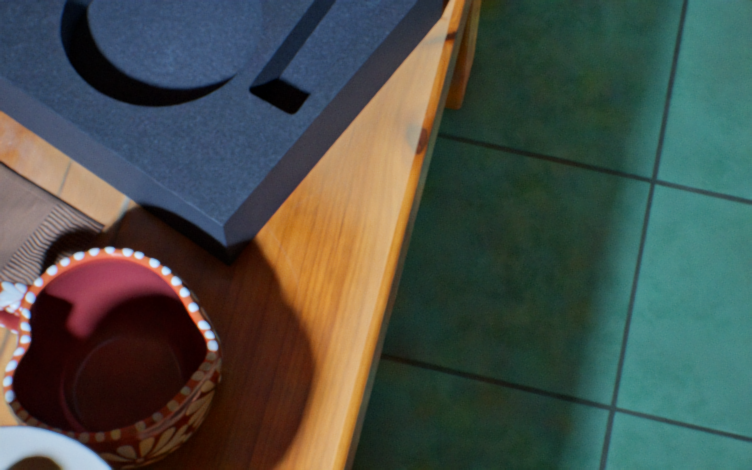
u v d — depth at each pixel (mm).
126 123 798
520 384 1750
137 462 733
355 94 837
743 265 1826
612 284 1810
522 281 1809
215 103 805
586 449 1715
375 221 832
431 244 1828
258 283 813
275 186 808
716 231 1847
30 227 822
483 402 1738
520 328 1781
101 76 844
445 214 1848
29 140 850
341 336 800
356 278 816
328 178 844
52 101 803
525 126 1908
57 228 822
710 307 1800
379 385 1744
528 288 1805
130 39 856
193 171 786
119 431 701
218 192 781
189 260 818
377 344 809
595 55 1959
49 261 813
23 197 830
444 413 1731
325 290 812
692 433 1727
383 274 818
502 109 1918
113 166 807
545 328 1782
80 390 776
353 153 851
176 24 861
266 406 782
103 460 602
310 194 839
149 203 818
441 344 1769
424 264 1816
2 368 788
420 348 1766
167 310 780
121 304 785
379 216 834
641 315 1793
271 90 842
